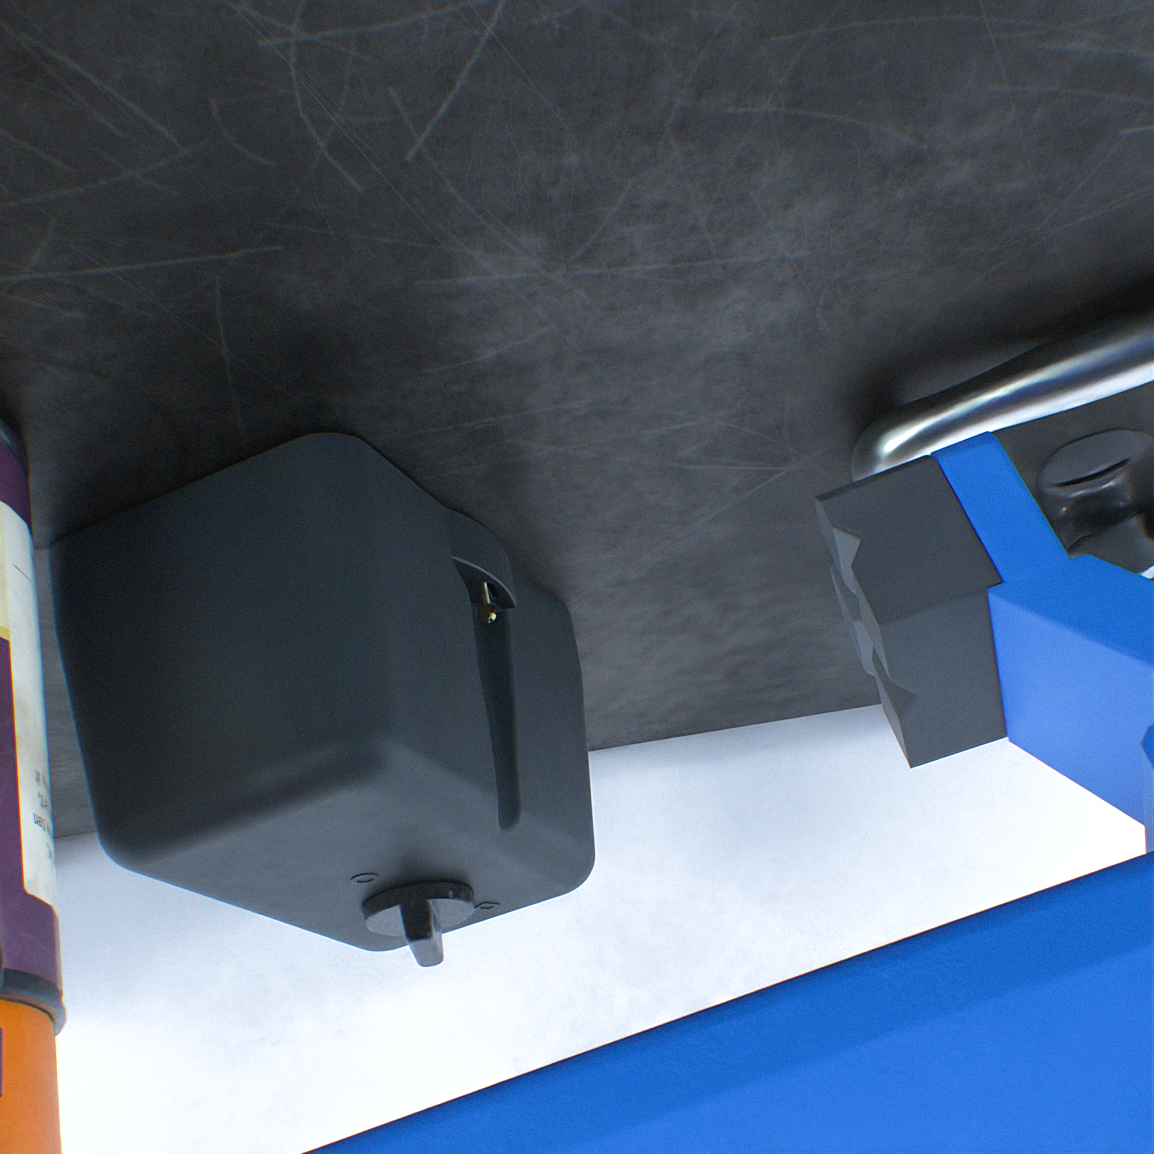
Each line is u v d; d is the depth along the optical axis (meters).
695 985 0.739
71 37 0.346
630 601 0.606
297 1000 0.730
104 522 0.497
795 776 0.777
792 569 0.607
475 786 0.495
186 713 0.469
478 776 0.498
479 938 0.743
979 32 0.390
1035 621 0.125
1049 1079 0.093
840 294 0.467
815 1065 0.097
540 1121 0.099
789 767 0.779
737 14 0.372
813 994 0.100
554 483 0.526
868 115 0.407
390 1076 0.719
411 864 0.515
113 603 0.487
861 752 0.783
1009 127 0.421
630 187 0.413
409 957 0.739
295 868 0.500
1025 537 0.129
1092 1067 0.093
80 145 0.371
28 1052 0.387
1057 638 0.124
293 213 0.400
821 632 0.659
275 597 0.467
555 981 0.737
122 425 0.460
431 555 0.504
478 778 0.498
